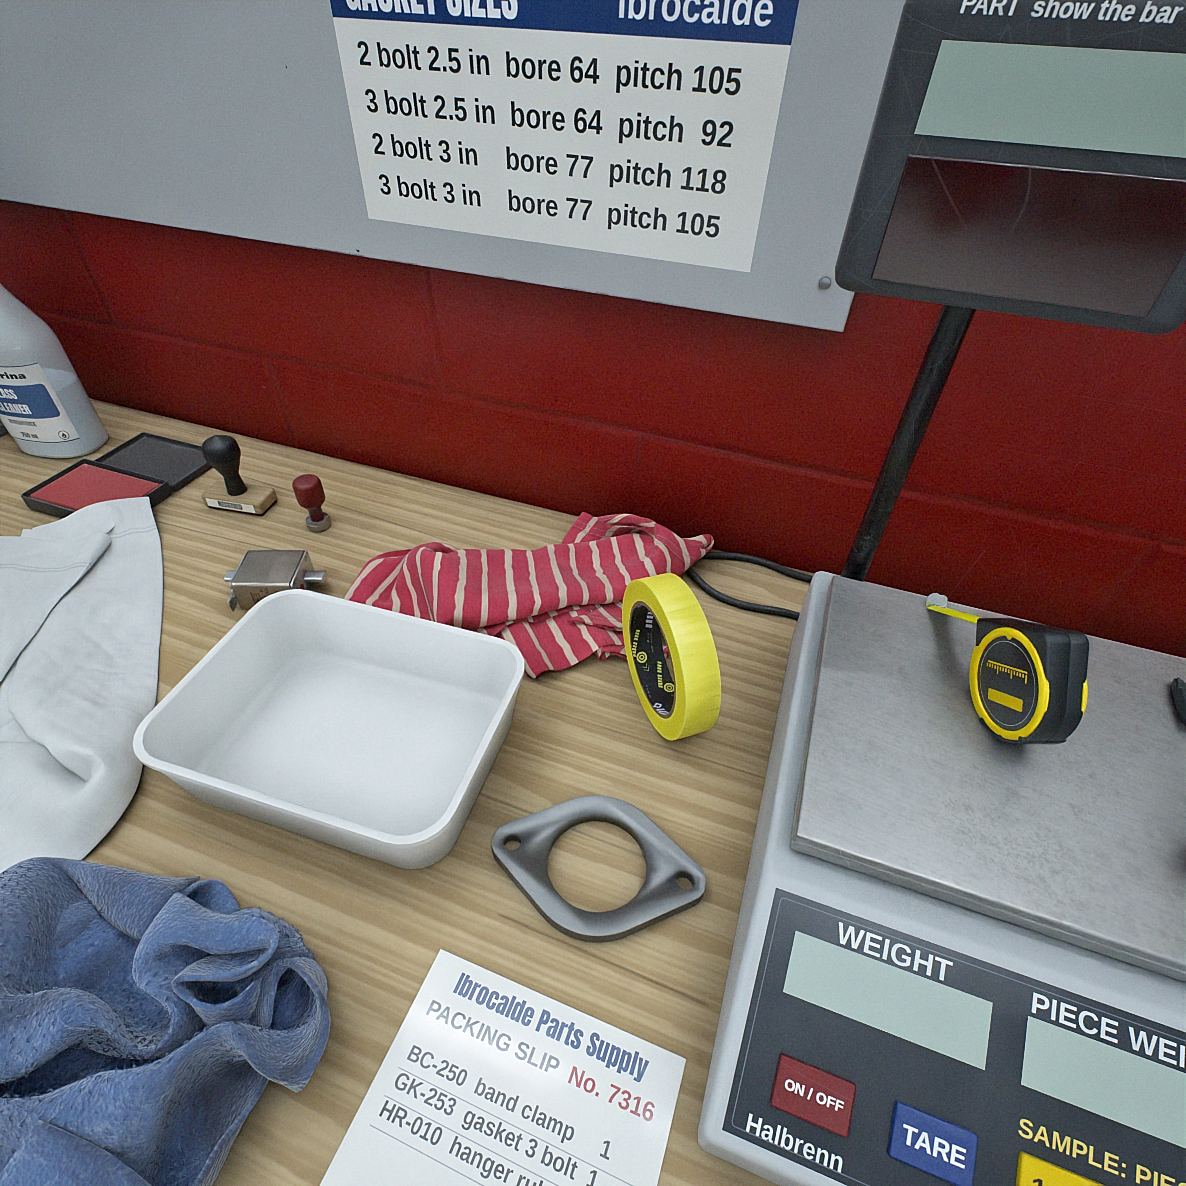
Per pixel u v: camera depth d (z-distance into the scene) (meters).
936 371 0.360
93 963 0.344
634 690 0.505
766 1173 0.286
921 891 0.310
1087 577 0.530
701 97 0.401
